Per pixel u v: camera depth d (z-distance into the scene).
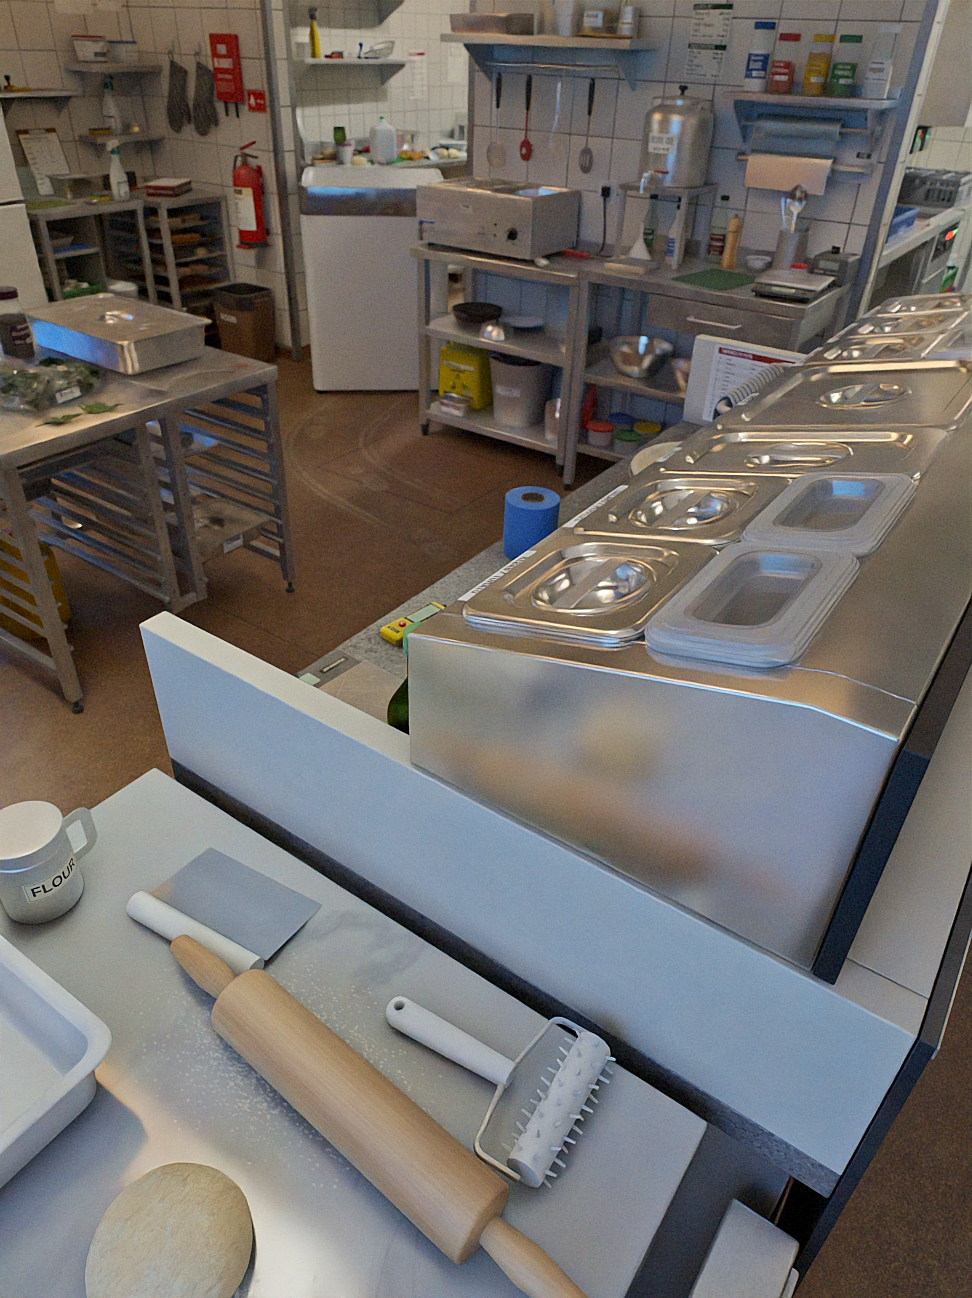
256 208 4.640
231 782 0.980
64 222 4.547
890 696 0.518
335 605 2.970
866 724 0.496
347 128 6.165
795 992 0.616
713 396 1.963
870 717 0.501
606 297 3.850
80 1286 0.605
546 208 3.499
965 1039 1.728
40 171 4.544
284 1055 0.689
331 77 5.903
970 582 0.633
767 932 0.612
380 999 0.791
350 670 1.140
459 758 0.726
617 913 0.690
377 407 4.559
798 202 3.124
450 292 6.660
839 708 0.507
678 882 0.641
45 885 0.824
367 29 6.008
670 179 3.205
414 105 6.610
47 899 0.834
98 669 2.636
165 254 4.715
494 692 0.664
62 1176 0.662
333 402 4.602
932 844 0.710
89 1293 0.577
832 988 0.598
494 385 3.980
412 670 0.709
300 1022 0.708
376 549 3.302
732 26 3.113
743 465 0.924
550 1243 0.635
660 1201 0.660
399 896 0.878
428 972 0.815
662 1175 0.675
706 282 3.125
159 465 2.534
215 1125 0.696
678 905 0.652
